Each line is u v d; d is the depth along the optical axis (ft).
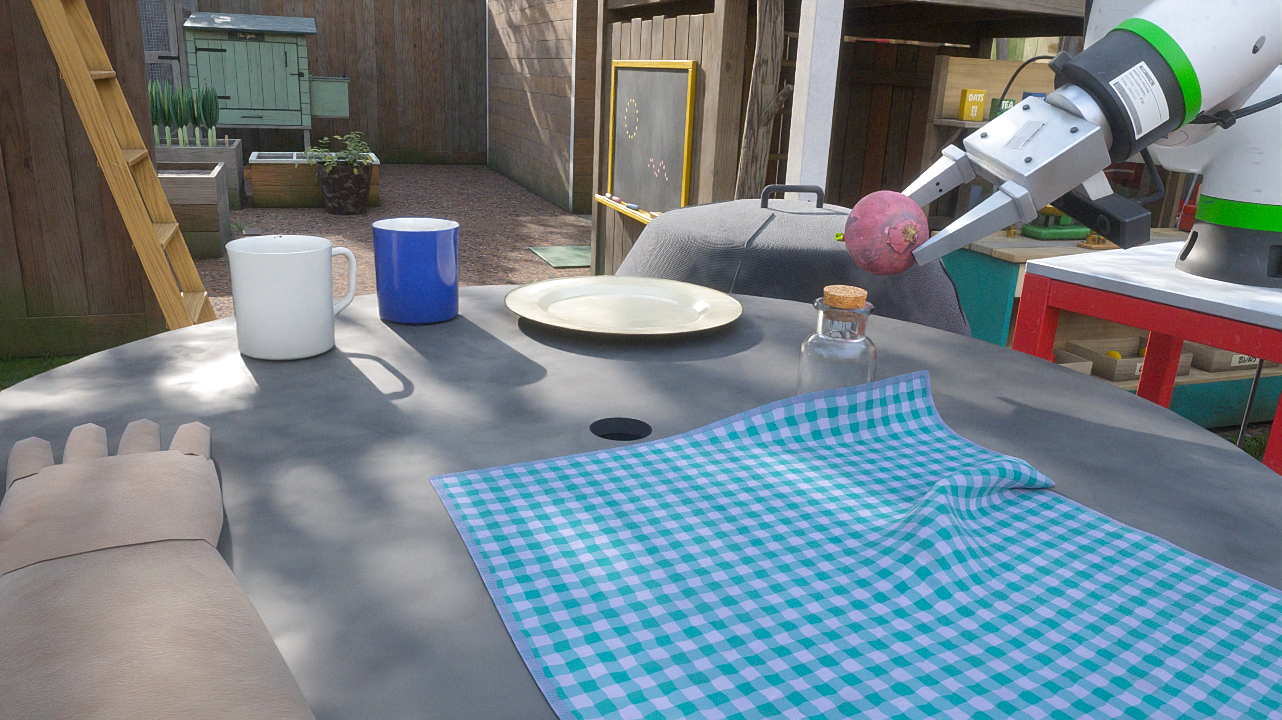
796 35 24.427
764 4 8.313
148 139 10.692
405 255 2.754
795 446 2.026
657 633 1.325
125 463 1.614
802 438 2.053
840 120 16.344
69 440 1.729
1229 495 1.888
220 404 2.119
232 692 1.078
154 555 1.348
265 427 2.001
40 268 10.741
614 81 13.918
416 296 2.797
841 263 4.107
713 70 10.547
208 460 1.703
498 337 2.748
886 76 16.268
